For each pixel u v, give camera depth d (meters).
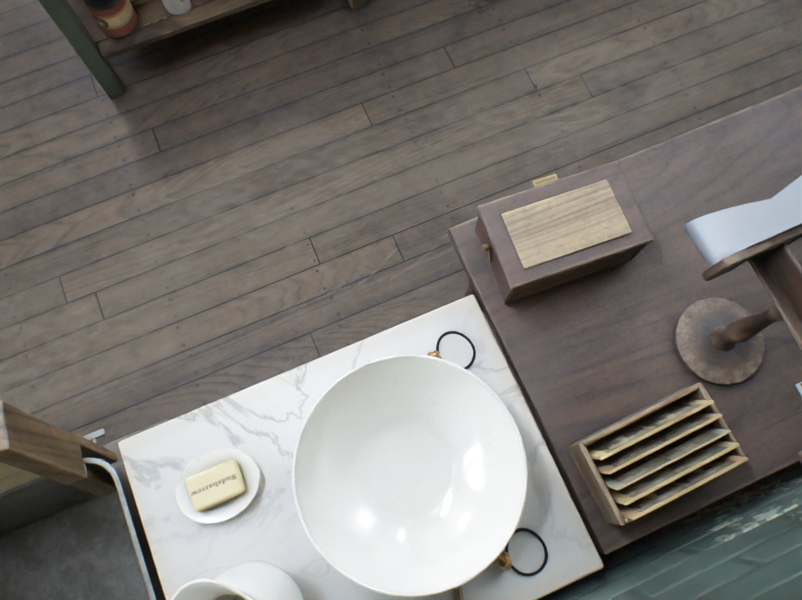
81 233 1.876
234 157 1.940
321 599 0.924
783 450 0.977
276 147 1.948
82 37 1.741
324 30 2.062
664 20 2.067
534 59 2.028
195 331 1.793
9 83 2.017
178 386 1.751
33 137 1.963
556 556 0.938
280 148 1.947
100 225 1.882
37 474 0.940
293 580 0.861
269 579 0.813
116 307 1.814
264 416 0.996
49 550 1.236
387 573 0.872
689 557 0.865
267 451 0.981
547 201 0.982
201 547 0.944
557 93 1.994
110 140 1.959
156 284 1.832
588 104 1.983
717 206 1.088
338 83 2.008
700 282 1.051
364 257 1.850
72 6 1.879
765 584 0.656
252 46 2.047
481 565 0.848
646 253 1.065
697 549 0.891
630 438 0.910
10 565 1.229
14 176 1.928
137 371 1.763
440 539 0.917
